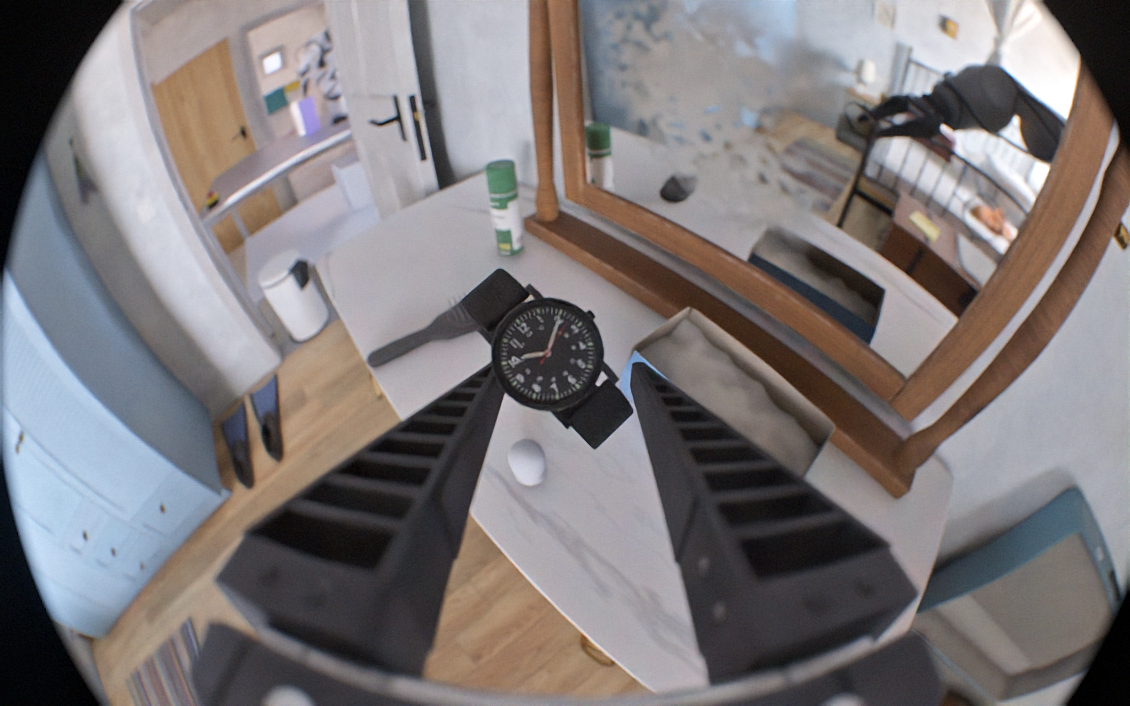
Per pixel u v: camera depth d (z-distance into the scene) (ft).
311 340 5.371
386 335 1.661
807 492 0.215
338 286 1.909
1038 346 0.459
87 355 1.200
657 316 1.732
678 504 0.251
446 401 0.341
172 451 2.537
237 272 6.970
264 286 4.288
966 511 1.155
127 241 1.825
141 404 2.161
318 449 4.183
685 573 0.228
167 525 2.469
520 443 1.100
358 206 6.535
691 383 1.376
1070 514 0.416
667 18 0.851
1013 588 0.739
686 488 0.237
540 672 2.813
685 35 0.867
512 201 1.727
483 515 1.176
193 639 2.009
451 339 1.604
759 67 0.793
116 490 1.614
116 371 1.757
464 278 1.900
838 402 1.322
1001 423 0.872
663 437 0.306
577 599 1.015
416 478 0.242
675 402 0.377
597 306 1.766
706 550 0.196
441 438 0.275
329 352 5.205
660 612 0.983
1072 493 0.457
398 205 3.841
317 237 6.058
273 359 4.897
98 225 1.246
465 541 3.639
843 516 0.185
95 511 1.230
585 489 1.242
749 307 1.832
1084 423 0.418
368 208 6.583
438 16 1.920
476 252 2.040
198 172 5.335
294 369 4.990
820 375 1.406
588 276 1.900
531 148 2.309
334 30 2.426
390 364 1.555
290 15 8.575
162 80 2.448
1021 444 0.782
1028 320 0.491
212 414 4.224
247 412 4.444
